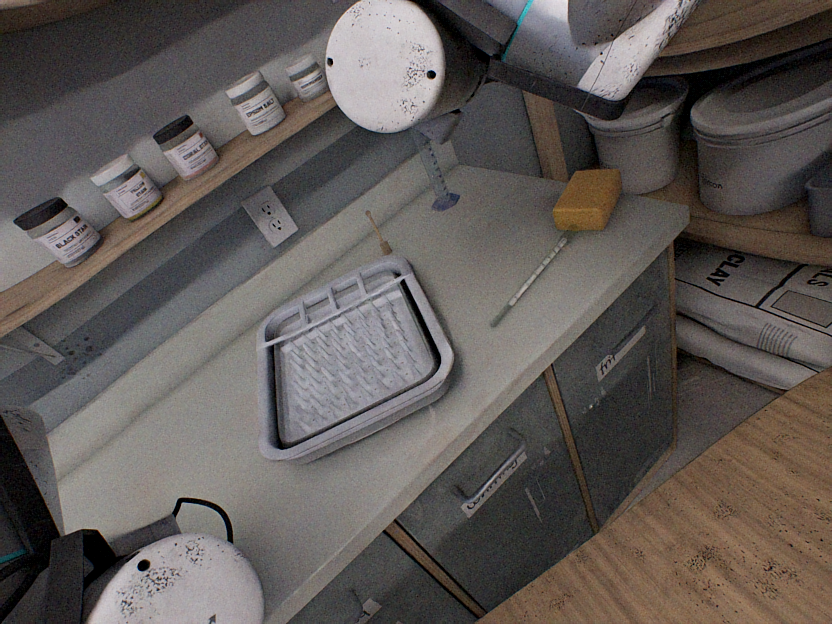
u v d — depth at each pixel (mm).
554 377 777
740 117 998
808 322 1105
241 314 1032
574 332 709
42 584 270
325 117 992
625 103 334
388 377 711
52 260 811
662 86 1227
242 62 861
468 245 941
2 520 264
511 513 869
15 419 289
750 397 1399
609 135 1232
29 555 261
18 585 261
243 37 846
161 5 769
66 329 863
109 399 937
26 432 292
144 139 820
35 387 871
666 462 1371
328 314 838
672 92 1185
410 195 1163
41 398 883
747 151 1001
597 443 969
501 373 683
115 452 930
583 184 846
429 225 1056
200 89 840
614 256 758
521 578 1018
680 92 1152
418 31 329
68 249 707
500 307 780
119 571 268
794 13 782
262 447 666
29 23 666
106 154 797
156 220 733
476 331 763
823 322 1098
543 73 343
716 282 1263
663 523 535
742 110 1012
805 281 1176
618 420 986
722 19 869
